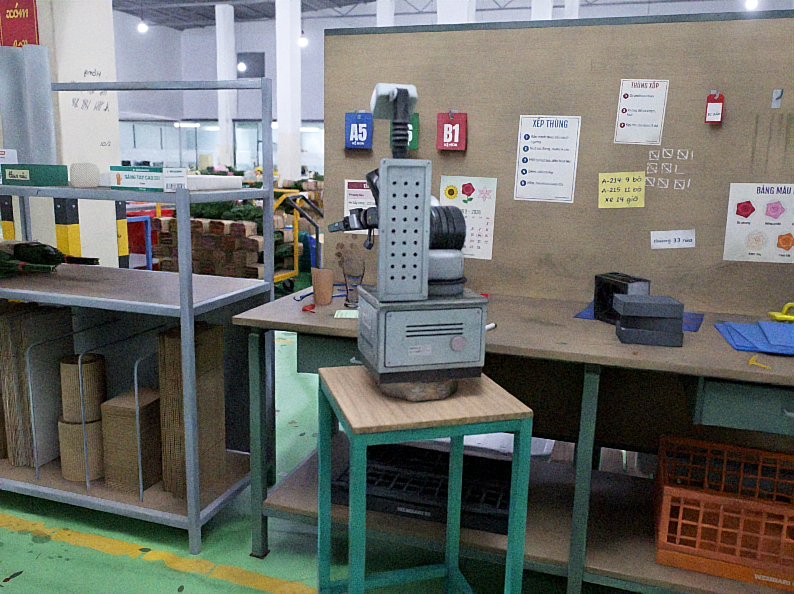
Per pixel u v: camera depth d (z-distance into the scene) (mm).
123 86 2569
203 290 2326
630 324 1820
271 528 2362
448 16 10587
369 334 1501
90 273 2607
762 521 1754
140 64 30030
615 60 2218
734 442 2312
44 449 2553
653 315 1780
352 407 1456
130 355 2803
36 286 2321
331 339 1955
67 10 3079
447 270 1485
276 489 2232
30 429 2500
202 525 2370
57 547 2217
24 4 3035
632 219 2288
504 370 2522
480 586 2066
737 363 1653
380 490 2115
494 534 1993
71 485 2400
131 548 2220
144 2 27679
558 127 2310
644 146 2236
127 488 2361
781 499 2255
